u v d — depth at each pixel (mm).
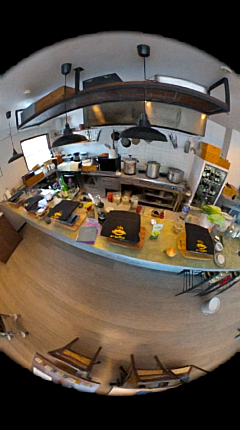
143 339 746
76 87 411
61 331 744
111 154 2137
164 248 825
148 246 847
